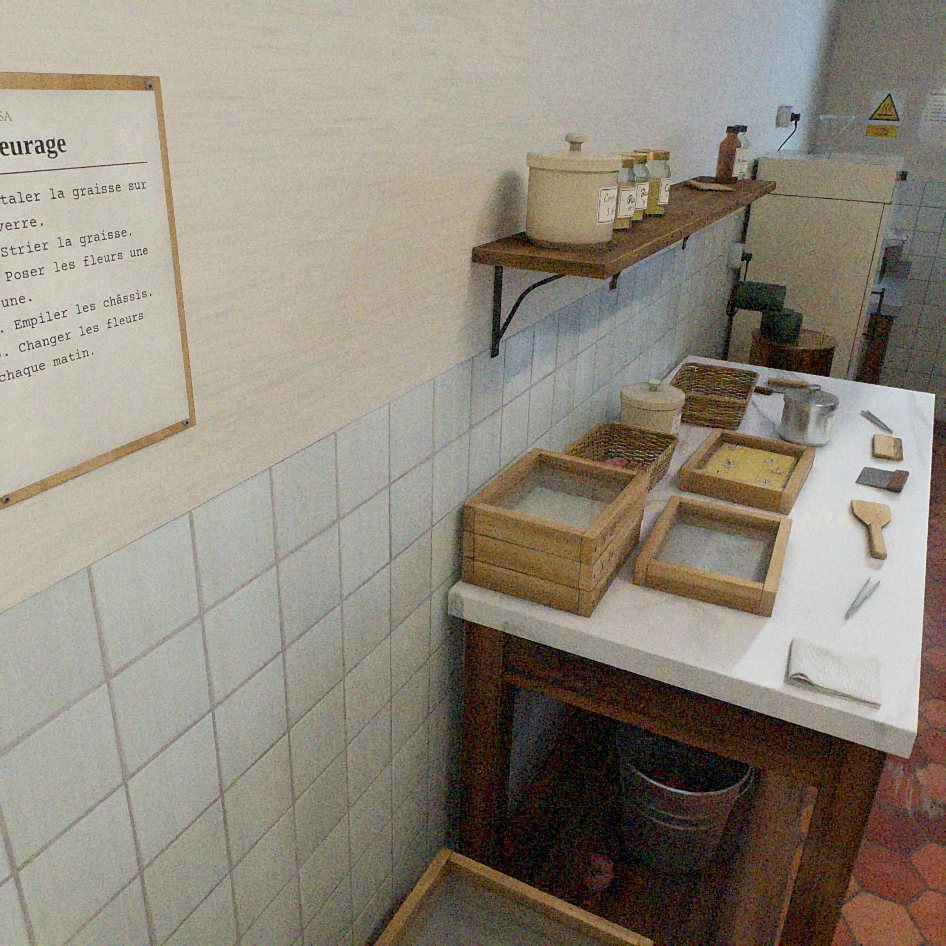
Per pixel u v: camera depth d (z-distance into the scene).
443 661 1.599
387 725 1.442
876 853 2.155
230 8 0.805
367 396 1.165
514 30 1.319
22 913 0.814
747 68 2.840
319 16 0.917
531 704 2.172
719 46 2.452
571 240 1.336
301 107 0.922
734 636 1.421
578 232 1.331
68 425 0.734
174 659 0.929
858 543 1.729
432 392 1.332
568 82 1.546
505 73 1.323
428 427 1.345
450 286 1.310
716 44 2.417
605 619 1.454
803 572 1.617
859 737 1.263
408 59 1.082
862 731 1.258
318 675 1.206
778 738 1.363
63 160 0.676
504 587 1.511
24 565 0.732
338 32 0.950
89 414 0.751
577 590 1.447
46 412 0.711
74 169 0.687
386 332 1.173
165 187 0.773
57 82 0.659
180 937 1.046
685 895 1.788
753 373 2.457
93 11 0.680
